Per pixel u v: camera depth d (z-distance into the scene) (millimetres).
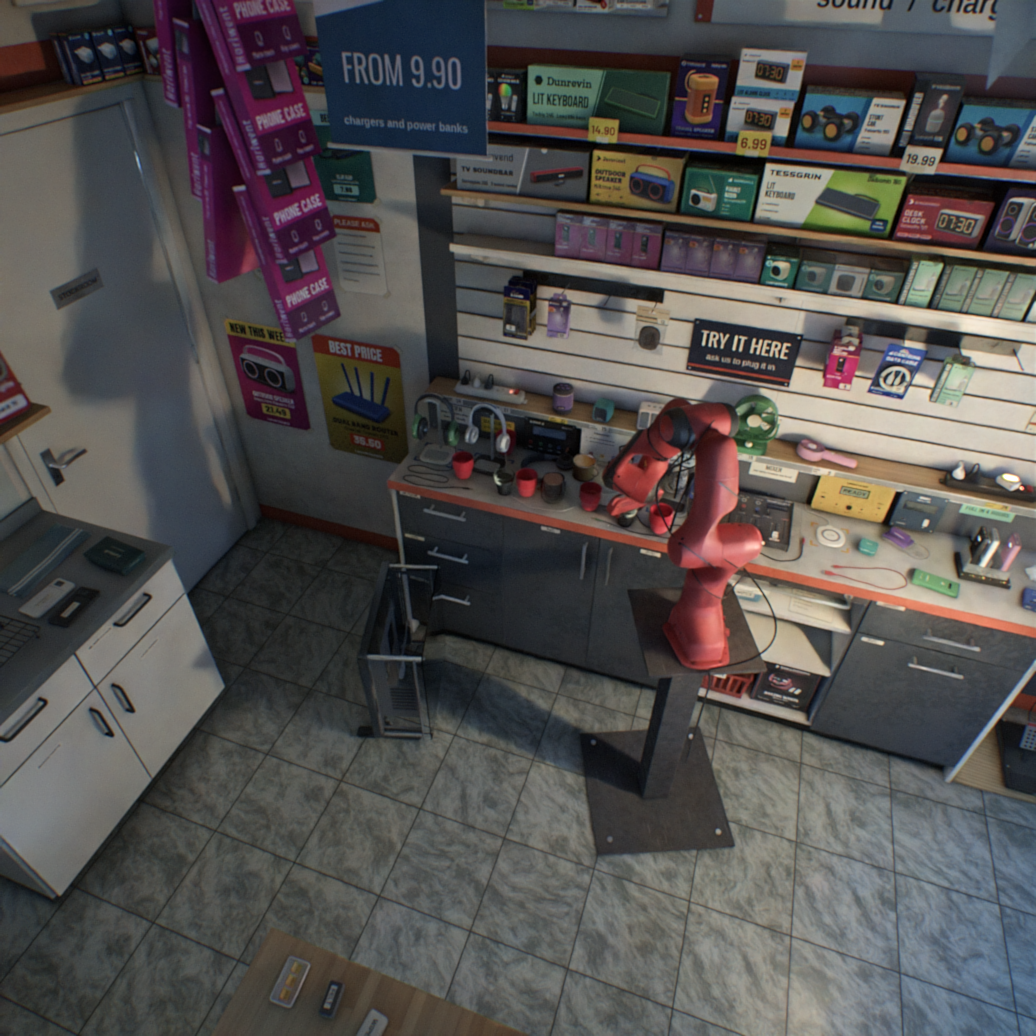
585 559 2681
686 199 2080
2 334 2329
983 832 2619
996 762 2821
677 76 2052
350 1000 1448
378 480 3484
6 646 2113
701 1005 2197
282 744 2882
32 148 2287
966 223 1884
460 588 3023
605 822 2634
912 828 2631
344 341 3034
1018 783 2731
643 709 3025
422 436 2797
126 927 2350
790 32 1906
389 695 2703
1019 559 2432
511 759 2843
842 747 2889
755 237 2156
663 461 2246
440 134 1487
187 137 759
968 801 2712
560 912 2404
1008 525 2435
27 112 2231
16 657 2082
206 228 817
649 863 2531
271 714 2990
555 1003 2199
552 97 2063
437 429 3012
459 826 2631
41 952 2289
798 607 2579
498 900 2432
